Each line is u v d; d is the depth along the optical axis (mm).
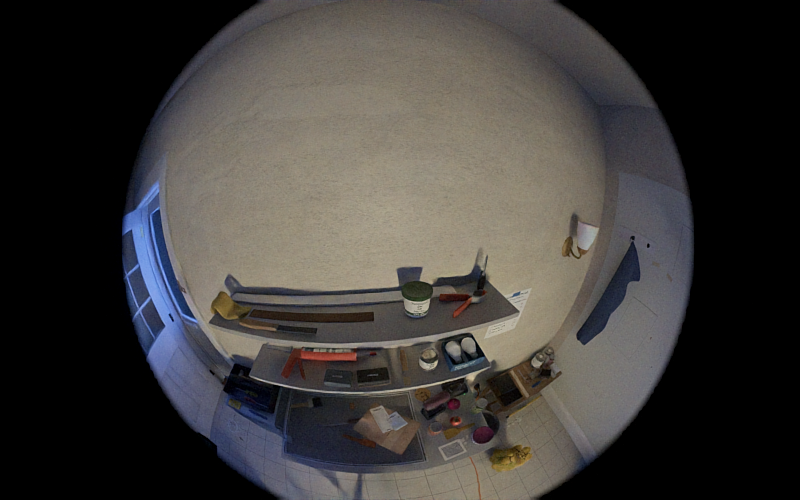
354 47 262
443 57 314
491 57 318
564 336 972
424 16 221
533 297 736
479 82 360
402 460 354
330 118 346
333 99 326
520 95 385
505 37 265
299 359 500
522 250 603
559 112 419
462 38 279
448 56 314
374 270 514
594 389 437
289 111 308
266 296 450
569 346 887
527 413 833
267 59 192
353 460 322
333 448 366
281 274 461
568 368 812
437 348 647
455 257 550
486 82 361
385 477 421
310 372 482
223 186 321
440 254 536
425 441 462
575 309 918
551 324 947
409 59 309
